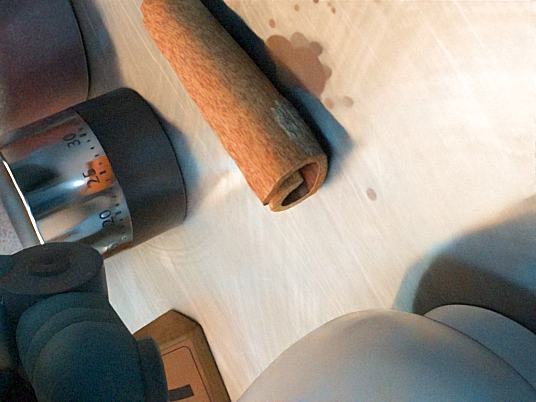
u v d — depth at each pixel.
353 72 0.169
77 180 0.266
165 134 0.285
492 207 0.148
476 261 0.160
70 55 0.324
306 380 0.139
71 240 0.267
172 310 0.383
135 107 0.287
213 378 0.362
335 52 0.172
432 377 0.128
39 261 0.073
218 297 0.316
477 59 0.134
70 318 0.064
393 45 0.153
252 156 0.186
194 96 0.201
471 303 0.167
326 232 0.212
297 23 0.180
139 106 0.287
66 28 0.318
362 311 0.159
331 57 0.174
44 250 0.076
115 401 0.059
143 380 0.061
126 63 0.292
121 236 0.284
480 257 0.158
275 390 0.143
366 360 0.136
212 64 0.194
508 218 0.145
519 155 0.135
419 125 0.157
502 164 0.140
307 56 0.180
